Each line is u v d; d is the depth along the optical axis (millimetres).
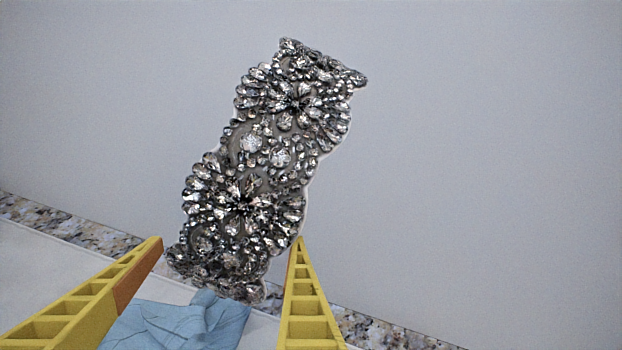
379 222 466
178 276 600
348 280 546
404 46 341
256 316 558
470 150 377
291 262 156
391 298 539
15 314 524
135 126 504
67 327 117
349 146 418
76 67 477
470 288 481
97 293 143
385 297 541
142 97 471
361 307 571
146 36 419
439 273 483
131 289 152
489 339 524
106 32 433
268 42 379
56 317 122
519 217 402
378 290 538
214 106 445
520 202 392
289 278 144
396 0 322
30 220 659
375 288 537
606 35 290
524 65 320
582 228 387
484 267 455
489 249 438
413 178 416
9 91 543
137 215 617
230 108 439
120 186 588
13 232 634
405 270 499
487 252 441
